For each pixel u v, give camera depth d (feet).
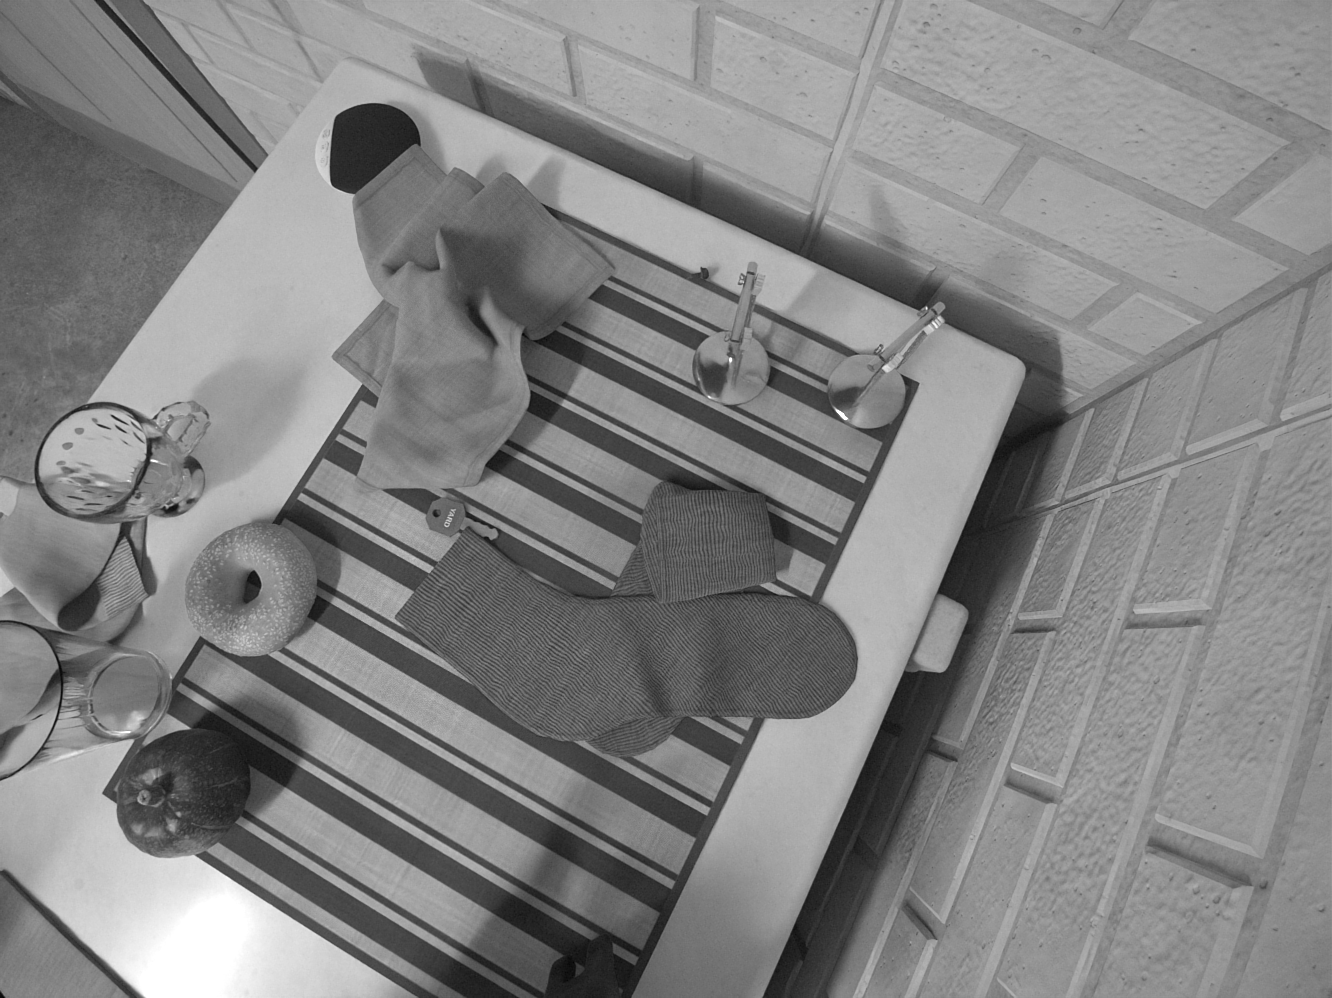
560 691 1.493
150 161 4.755
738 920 1.410
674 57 1.659
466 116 1.850
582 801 1.454
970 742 1.806
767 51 1.515
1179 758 1.098
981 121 1.433
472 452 1.536
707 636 1.494
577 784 1.462
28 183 4.966
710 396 1.645
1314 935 0.753
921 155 1.571
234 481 1.615
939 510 1.612
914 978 1.517
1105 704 1.347
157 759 1.320
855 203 1.823
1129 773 1.190
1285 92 1.081
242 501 1.604
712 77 1.662
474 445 1.548
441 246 1.580
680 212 1.786
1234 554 1.220
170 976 1.373
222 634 1.444
